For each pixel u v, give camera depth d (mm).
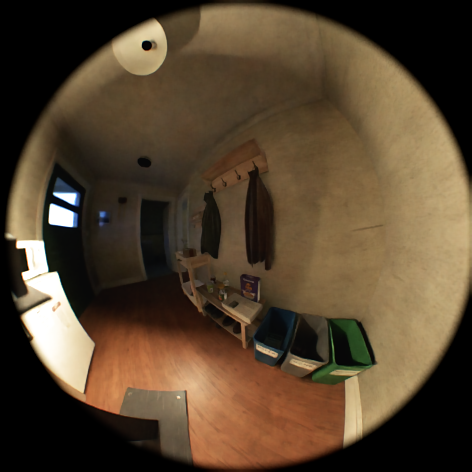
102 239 683
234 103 383
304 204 505
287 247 598
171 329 560
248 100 351
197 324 721
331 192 384
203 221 966
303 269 529
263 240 587
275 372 231
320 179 412
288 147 492
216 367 289
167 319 675
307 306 488
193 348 424
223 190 955
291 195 551
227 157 667
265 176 651
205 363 308
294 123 395
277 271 647
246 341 463
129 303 637
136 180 1121
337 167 321
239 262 872
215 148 1013
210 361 333
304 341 408
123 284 953
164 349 317
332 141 280
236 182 813
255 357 371
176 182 1762
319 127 293
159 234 3109
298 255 551
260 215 571
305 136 387
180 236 2194
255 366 303
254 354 386
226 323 635
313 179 441
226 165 784
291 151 487
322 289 436
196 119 503
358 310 234
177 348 376
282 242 619
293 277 571
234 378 212
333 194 378
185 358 308
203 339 543
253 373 247
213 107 403
